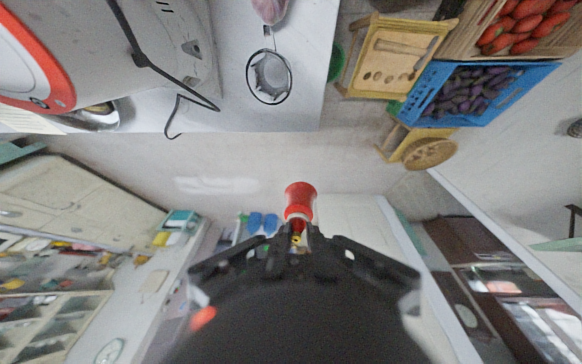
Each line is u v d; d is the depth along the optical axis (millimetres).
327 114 1064
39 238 1330
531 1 476
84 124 332
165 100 293
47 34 84
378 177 1673
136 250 2107
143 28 135
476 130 837
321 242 95
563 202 561
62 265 1737
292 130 343
